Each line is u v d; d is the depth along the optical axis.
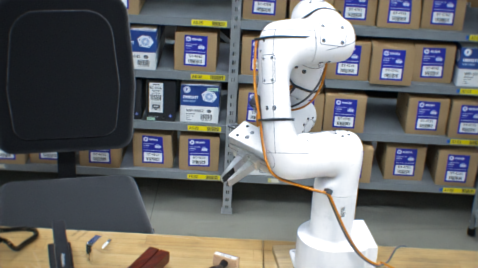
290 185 4.064
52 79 2.634
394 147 3.678
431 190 3.720
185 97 3.569
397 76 3.480
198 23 3.416
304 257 1.535
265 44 1.426
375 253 1.528
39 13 2.561
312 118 1.661
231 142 1.647
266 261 1.626
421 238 3.662
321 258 1.512
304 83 1.586
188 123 3.600
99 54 2.647
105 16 2.623
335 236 1.515
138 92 3.561
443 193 4.076
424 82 3.549
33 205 2.552
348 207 1.498
